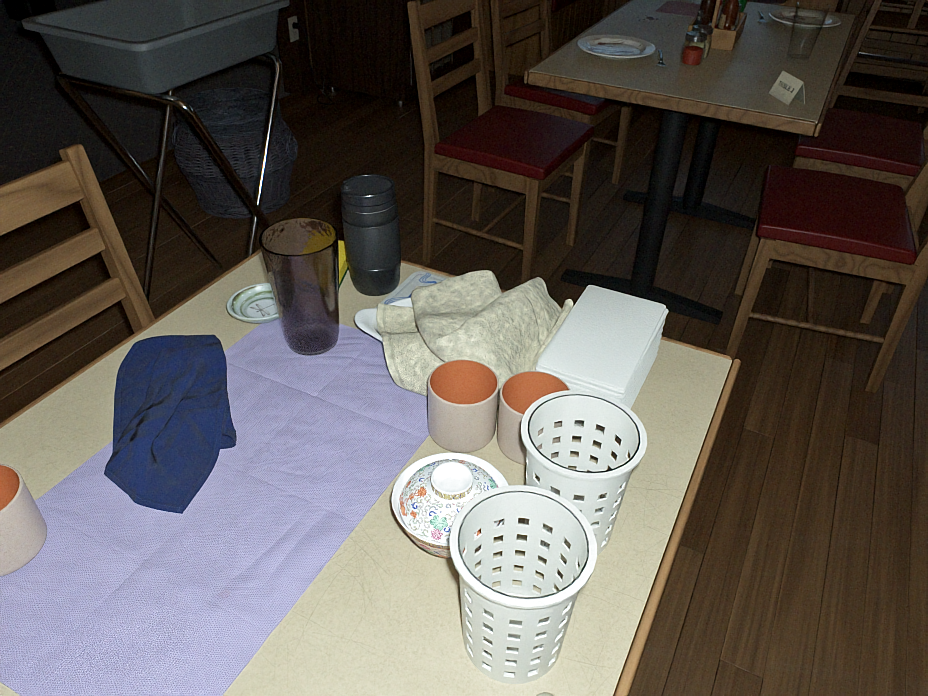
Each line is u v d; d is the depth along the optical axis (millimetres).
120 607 668
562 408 717
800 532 1704
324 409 884
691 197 2889
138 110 3747
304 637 650
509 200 3031
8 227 1171
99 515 751
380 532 743
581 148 2481
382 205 993
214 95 2819
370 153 3382
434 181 2426
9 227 1172
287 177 2885
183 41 1659
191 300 1064
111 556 711
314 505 768
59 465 805
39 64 4299
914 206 2127
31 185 1189
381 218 1000
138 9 1918
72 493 773
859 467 1872
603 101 2671
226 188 2735
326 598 682
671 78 1933
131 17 1904
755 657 1456
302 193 3041
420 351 888
